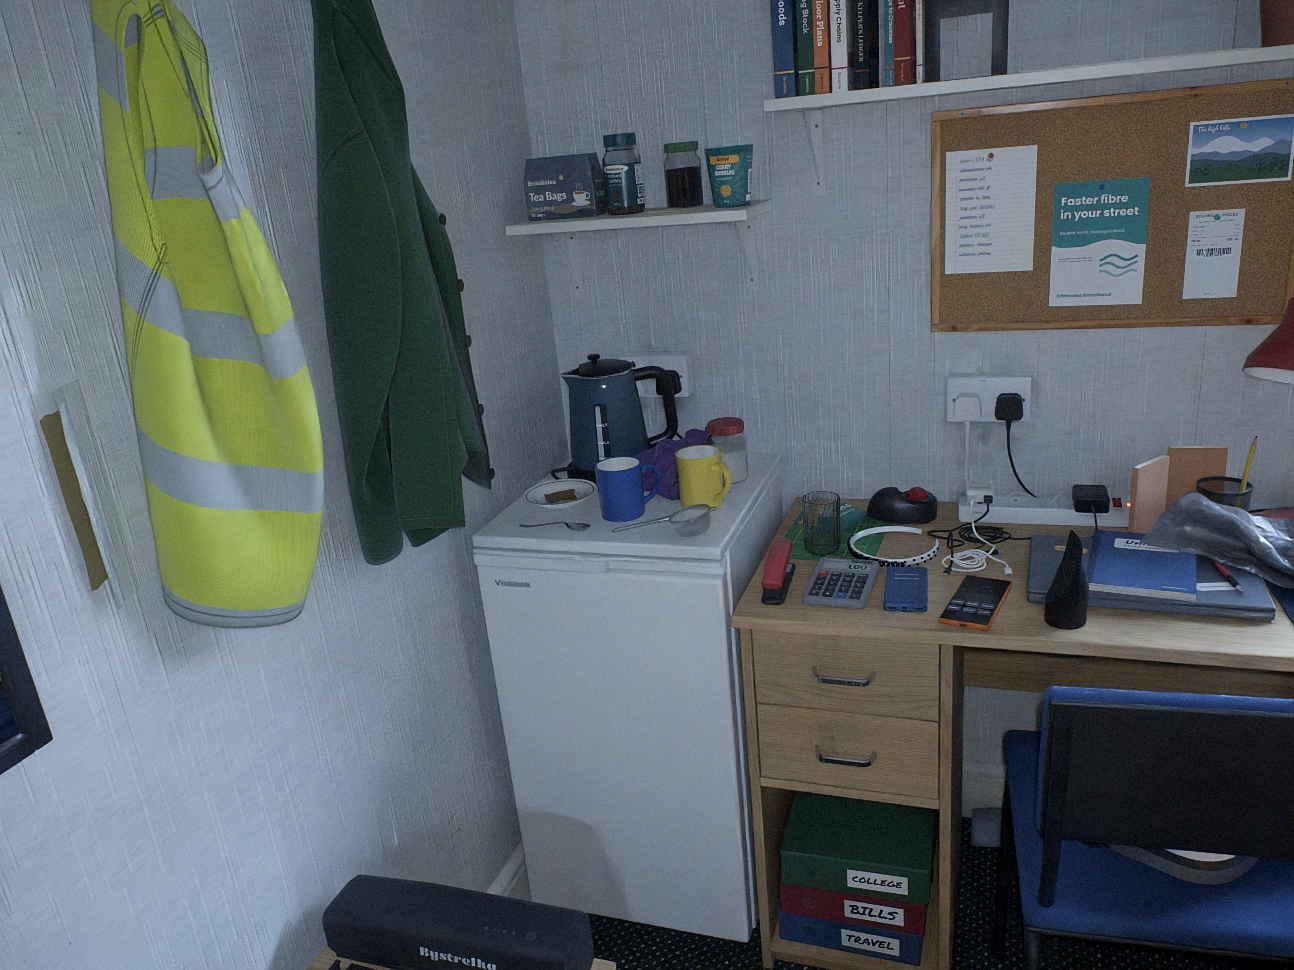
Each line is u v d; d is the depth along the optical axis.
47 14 0.975
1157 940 1.244
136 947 1.108
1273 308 1.635
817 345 1.916
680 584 1.596
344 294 1.295
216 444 1.068
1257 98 1.543
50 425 0.990
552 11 1.860
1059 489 1.861
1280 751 1.090
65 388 0.997
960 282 1.781
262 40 1.255
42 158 0.974
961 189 1.726
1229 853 1.174
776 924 1.830
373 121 1.264
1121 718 1.119
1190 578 1.451
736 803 1.714
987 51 1.650
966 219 1.740
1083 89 1.624
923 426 1.903
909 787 1.581
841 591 1.562
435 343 1.331
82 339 1.022
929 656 1.490
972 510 1.800
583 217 1.847
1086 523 1.745
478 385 1.795
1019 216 1.711
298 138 1.324
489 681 1.865
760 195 1.852
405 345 1.321
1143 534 1.610
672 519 1.628
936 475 1.928
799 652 1.561
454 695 1.745
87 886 1.046
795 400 1.969
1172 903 1.264
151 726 1.119
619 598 1.644
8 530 0.952
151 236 0.966
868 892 1.678
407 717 1.607
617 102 1.879
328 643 1.412
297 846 1.361
